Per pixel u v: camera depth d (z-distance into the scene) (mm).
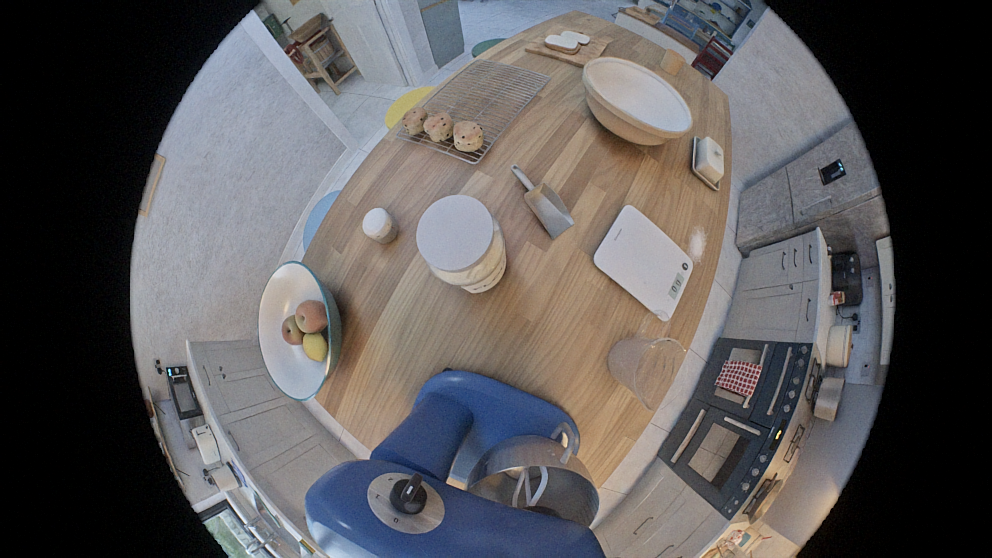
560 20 549
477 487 308
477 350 428
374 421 412
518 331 432
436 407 339
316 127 970
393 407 416
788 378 548
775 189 906
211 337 683
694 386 1298
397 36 897
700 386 1221
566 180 460
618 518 1045
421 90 781
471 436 378
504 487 340
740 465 564
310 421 1181
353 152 1434
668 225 454
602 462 406
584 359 427
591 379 424
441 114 403
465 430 330
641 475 1237
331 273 440
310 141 1002
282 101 579
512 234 448
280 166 885
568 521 172
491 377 424
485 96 484
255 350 1131
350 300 435
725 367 1047
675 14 769
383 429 410
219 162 385
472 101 482
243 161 570
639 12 797
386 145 470
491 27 1646
